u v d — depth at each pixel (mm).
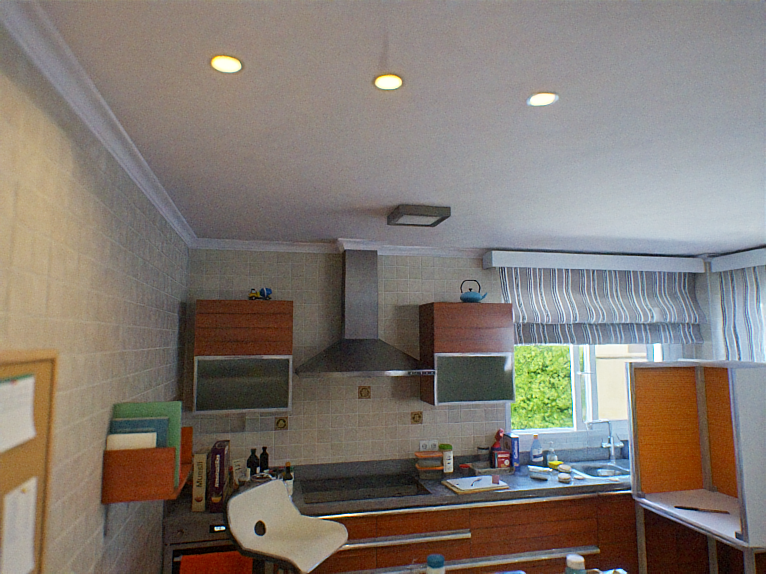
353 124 1686
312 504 3038
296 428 3621
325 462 3641
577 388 4200
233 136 1780
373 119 1649
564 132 1761
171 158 1993
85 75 1356
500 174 2207
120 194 1907
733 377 2715
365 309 3632
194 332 3536
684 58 1298
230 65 1315
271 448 3568
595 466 3990
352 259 3653
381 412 3772
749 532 2614
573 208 2792
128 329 2056
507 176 2235
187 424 3463
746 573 2631
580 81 1412
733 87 1450
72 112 1431
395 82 1406
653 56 1288
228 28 1163
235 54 1269
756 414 2703
